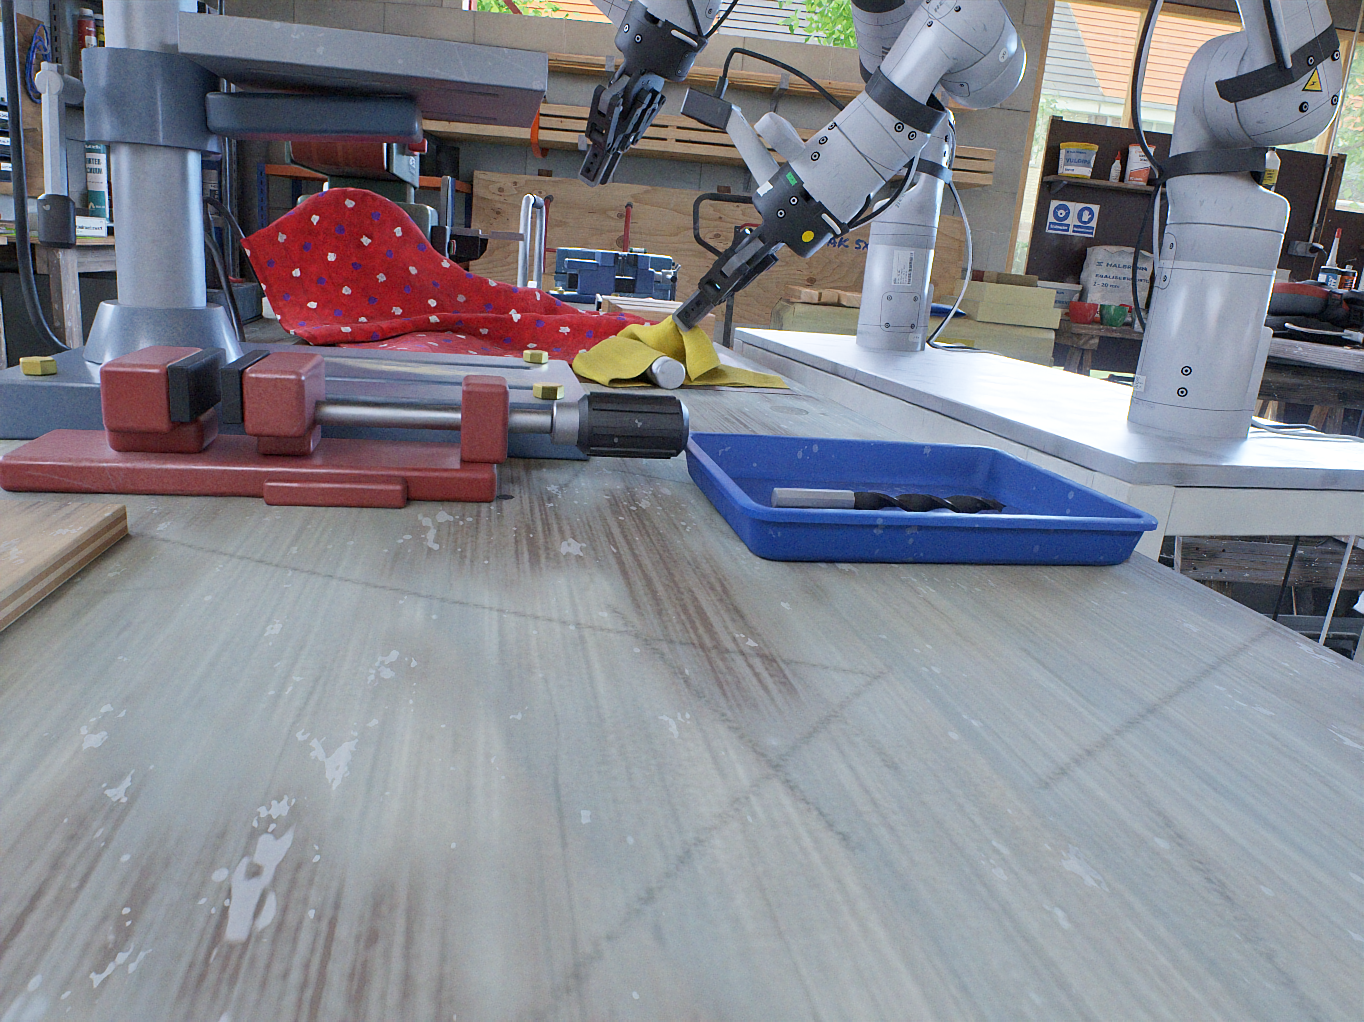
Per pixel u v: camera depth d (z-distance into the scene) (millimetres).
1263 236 724
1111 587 391
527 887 178
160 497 393
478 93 505
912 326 1289
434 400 500
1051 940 176
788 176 780
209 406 415
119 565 315
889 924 177
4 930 152
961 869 195
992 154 4216
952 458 542
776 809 211
